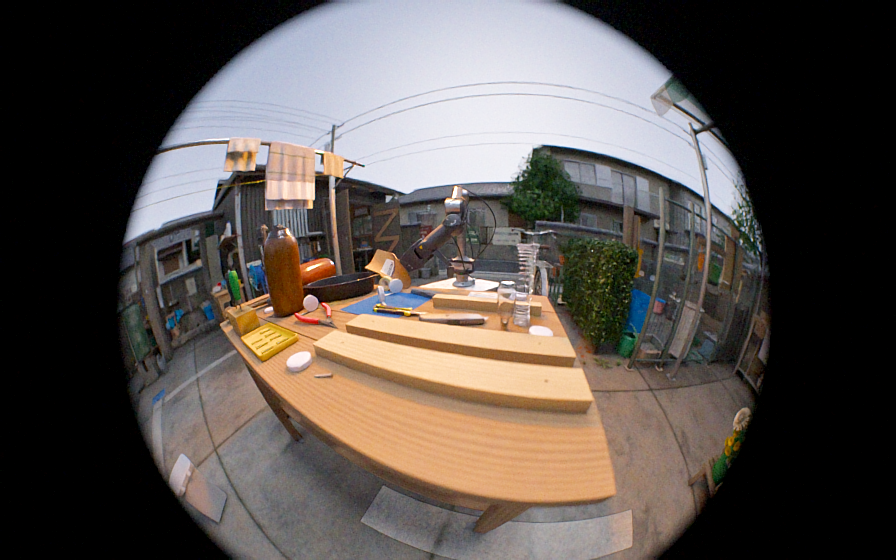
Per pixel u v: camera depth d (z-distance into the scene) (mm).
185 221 848
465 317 428
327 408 204
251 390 991
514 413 200
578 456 128
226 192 1412
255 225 1693
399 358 278
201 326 1752
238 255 1607
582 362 1331
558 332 375
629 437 604
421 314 456
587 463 117
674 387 737
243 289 1812
